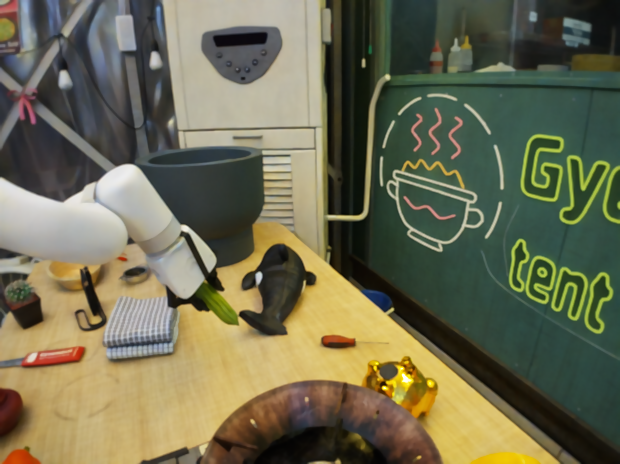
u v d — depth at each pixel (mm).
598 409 1083
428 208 1697
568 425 1173
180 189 1025
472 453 550
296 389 508
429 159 1631
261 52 1372
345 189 2347
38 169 2812
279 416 486
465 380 1643
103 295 1038
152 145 3133
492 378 1524
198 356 788
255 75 1410
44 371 734
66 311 957
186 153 1312
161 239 582
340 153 2269
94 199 521
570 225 1096
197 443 583
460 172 1480
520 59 2595
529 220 1230
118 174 527
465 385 688
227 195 1069
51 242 421
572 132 1033
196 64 1419
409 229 1855
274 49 1367
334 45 2021
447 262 1646
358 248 2377
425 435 426
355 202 2305
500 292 1401
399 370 583
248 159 1089
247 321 839
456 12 2241
